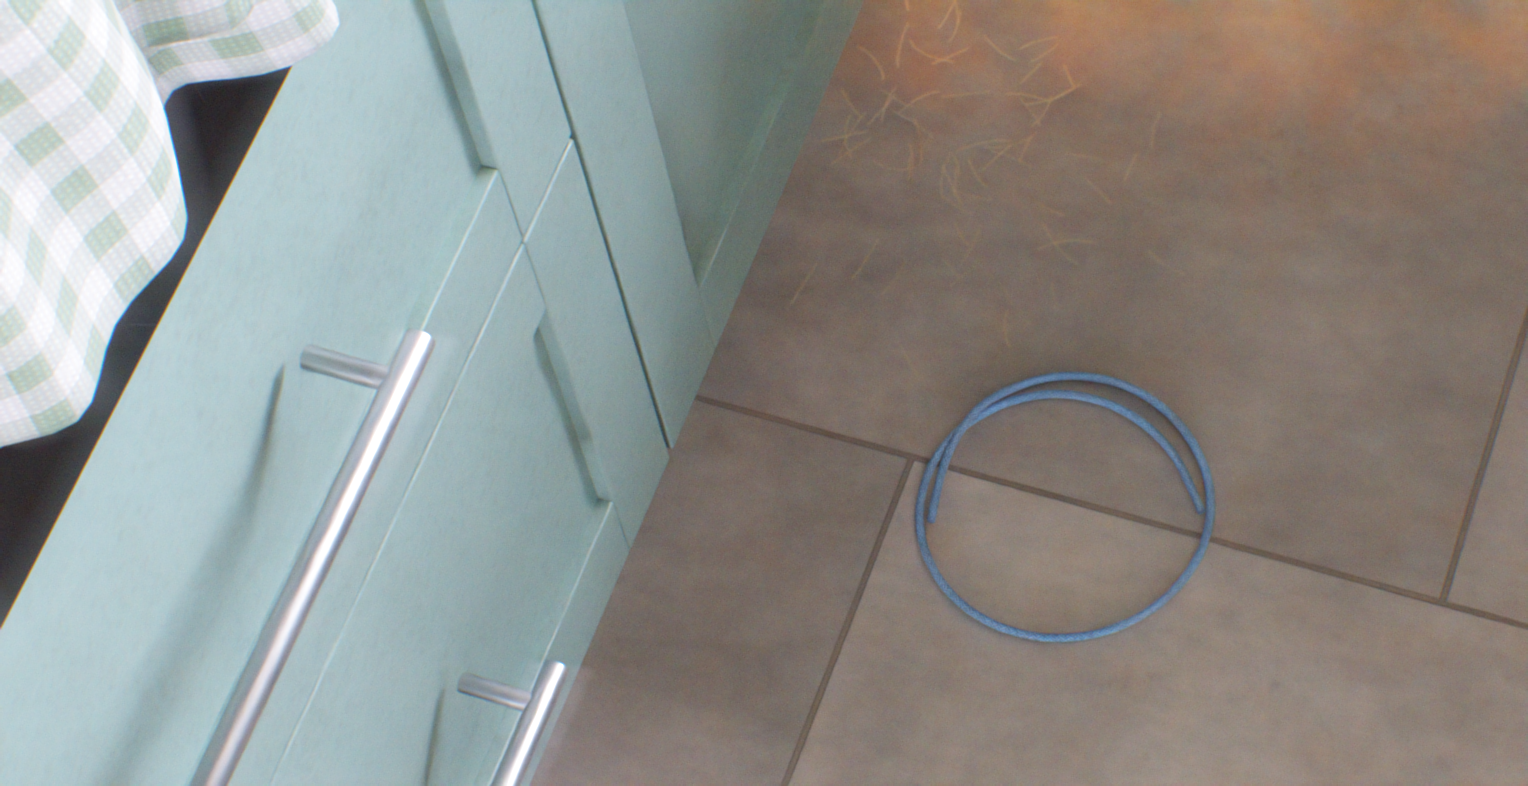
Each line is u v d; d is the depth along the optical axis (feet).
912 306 6.246
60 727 3.702
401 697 4.710
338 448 4.258
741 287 5.708
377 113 4.103
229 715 3.770
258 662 3.798
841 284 6.282
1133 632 5.883
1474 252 6.206
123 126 2.680
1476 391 6.063
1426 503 5.961
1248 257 6.240
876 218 6.347
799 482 6.082
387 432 3.945
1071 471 6.049
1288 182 6.313
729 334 6.247
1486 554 5.902
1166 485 6.020
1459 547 5.913
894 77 6.503
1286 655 5.838
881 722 5.837
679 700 5.888
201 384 3.822
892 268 6.290
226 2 2.880
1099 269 6.253
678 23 5.111
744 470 6.103
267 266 3.911
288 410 4.077
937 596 5.948
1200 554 5.927
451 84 4.307
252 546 4.078
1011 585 5.947
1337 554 5.925
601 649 5.949
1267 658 5.838
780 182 5.771
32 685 3.611
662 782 5.814
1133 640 5.875
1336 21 6.485
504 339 4.662
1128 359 6.153
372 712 4.616
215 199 3.506
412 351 3.986
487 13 4.291
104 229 2.739
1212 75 6.446
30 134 2.606
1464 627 5.837
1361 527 5.948
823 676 5.889
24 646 3.513
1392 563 5.908
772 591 5.978
